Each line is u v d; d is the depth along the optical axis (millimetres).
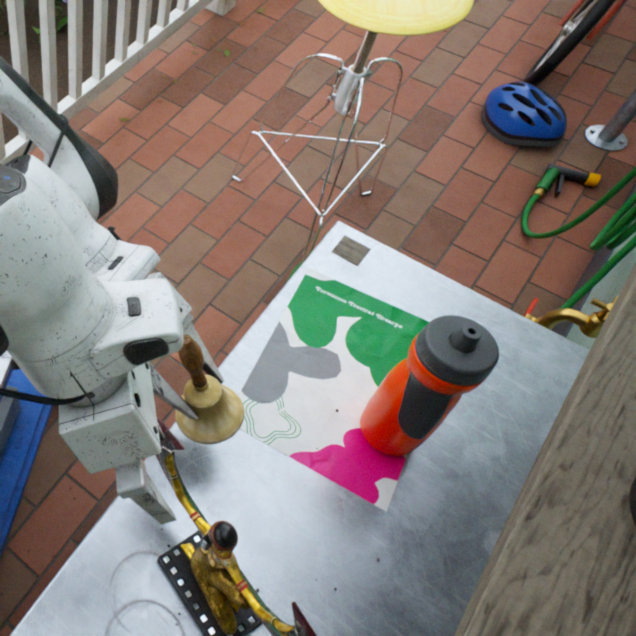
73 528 1718
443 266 2183
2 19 2916
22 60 2057
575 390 528
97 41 2349
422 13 1597
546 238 2248
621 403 516
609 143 2479
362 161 2442
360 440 951
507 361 1024
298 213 2306
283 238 2244
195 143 2494
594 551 458
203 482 916
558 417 524
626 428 505
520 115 2571
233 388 993
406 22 1583
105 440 565
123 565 857
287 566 859
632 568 453
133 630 818
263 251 2213
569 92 2640
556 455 493
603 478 484
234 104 2614
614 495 478
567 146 2480
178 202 2332
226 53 2783
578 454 494
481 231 2263
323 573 855
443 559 868
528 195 2351
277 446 944
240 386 995
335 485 916
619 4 2436
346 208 2318
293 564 860
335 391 992
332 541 876
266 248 2220
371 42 1781
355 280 1103
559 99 2618
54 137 842
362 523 889
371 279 1105
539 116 2406
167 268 2173
